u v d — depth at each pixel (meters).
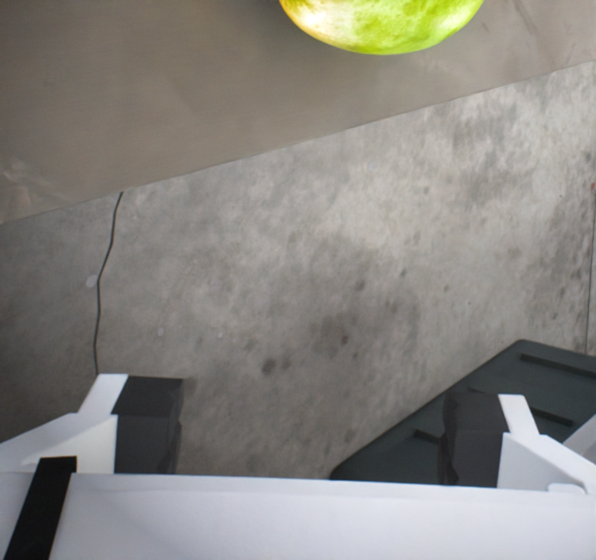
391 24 0.393
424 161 1.928
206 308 1.555
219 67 0.399
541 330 2.426
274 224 1.637
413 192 1.918
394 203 1.878
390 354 1.957
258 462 1.715
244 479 0.135
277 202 1.633
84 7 0.348
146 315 1.466
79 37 0.349
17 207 0.342
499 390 2.108
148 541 0.120
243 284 1.607
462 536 0.126
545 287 2.403
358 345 1.872
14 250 1.284
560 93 2.289
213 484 0.132
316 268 1.738
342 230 1.774
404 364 2.000
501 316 2.265
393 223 1.887
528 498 0.137
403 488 0.136
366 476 1.838
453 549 0.124
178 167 0.392
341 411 1.868
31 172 0.344
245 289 1.613
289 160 1.636
